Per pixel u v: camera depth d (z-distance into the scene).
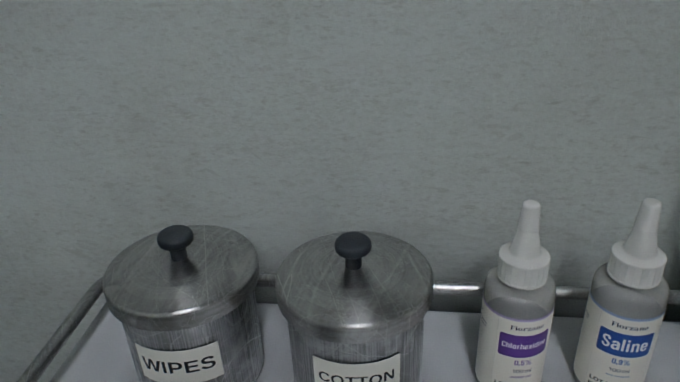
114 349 0.434
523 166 0.426
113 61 0.422
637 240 0.329
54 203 0.492
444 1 0.375
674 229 0.437
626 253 0.335
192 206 0.477
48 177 0.480
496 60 0.390
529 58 0.386
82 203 0.489
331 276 0.343
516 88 0.398
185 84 0.424
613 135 0.406
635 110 0.396
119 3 0.400
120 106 0.439
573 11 0.369
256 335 0.390
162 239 0.351
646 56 0.377
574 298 0.419
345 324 0.315
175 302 0.334
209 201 0.473
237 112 0.431
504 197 0.440
